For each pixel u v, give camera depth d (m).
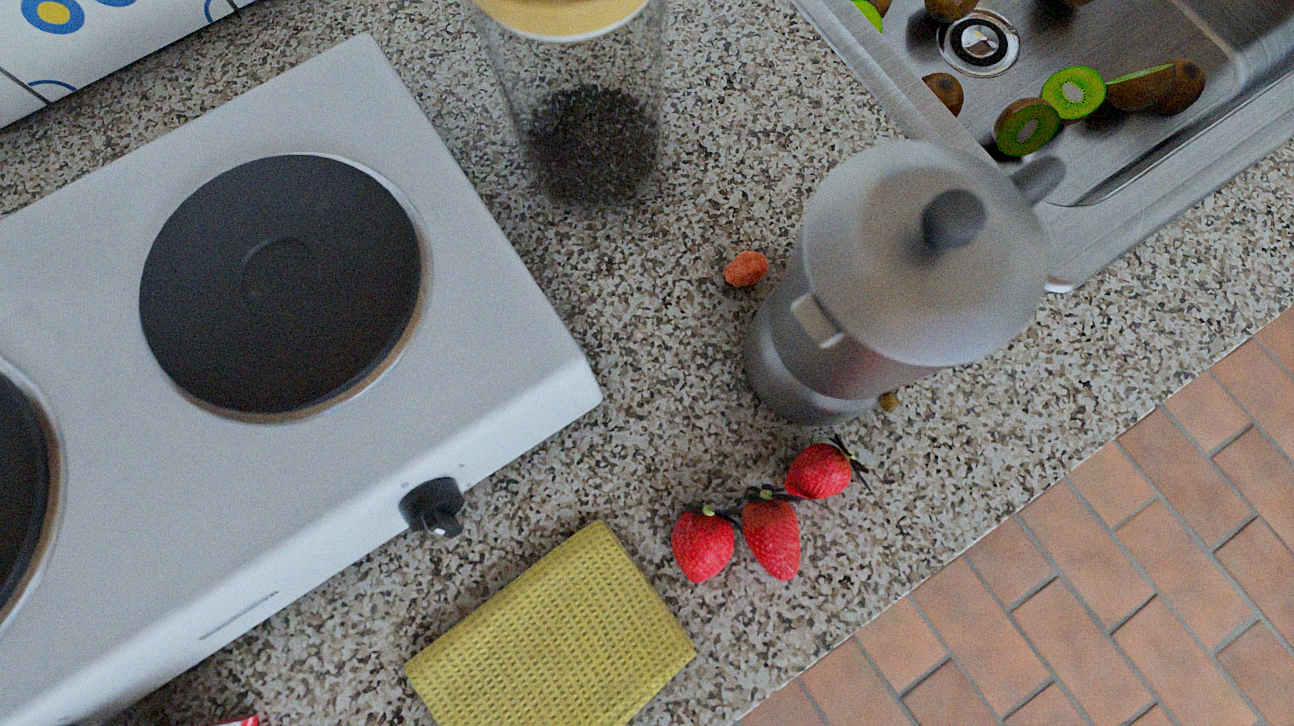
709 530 0.347
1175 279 0.421
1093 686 1.193
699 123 0.450
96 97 0.457
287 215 0.340
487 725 0.346
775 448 0.394
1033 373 0.405
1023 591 1.234
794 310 0.242
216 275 0.332
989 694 1.190
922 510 0.385
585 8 0.260
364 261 0.334
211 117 0.366
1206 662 1.203
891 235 0.235
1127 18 0.674
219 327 0.325
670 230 0.430
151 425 0.323
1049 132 0.606
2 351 0.332
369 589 0.374
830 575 0.376
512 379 0.328
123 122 0.451
